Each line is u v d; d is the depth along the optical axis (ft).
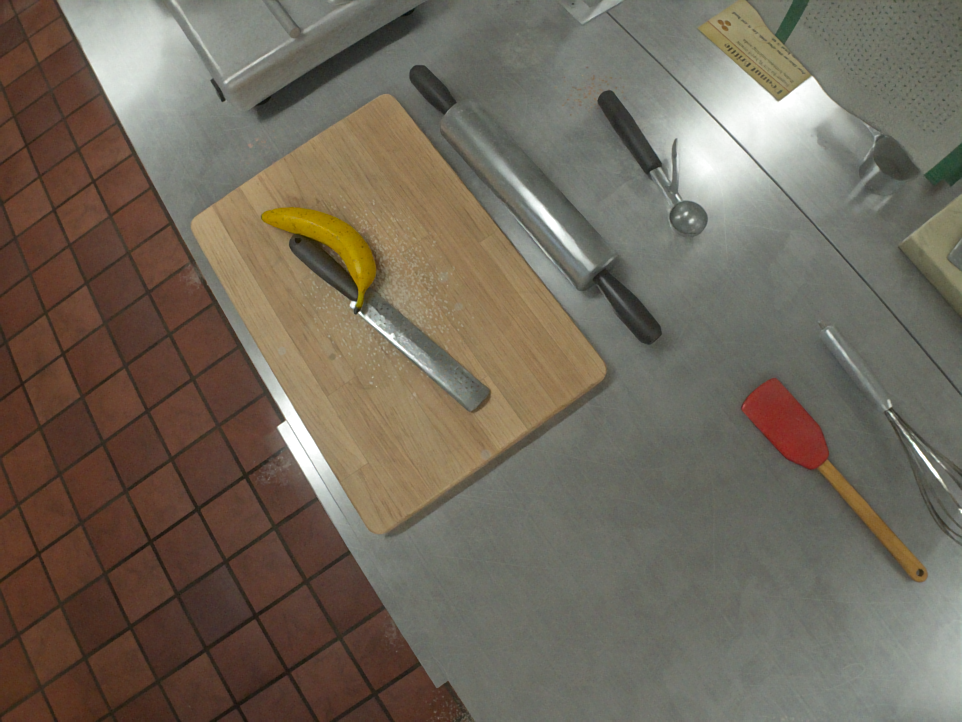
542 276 2.351
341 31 2.491
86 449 5.420
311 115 2.630
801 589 1.990
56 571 5.148
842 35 1.649
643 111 2.505
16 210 6.184
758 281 2.279
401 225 2.363
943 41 1.380
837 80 1.714
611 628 2.013
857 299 2.229
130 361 5.613
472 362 2.203
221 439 5.342
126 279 5.836
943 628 1.910
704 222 2.296
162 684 4.836
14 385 5.651
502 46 2.645
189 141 2.653
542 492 2.148
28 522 5.285
